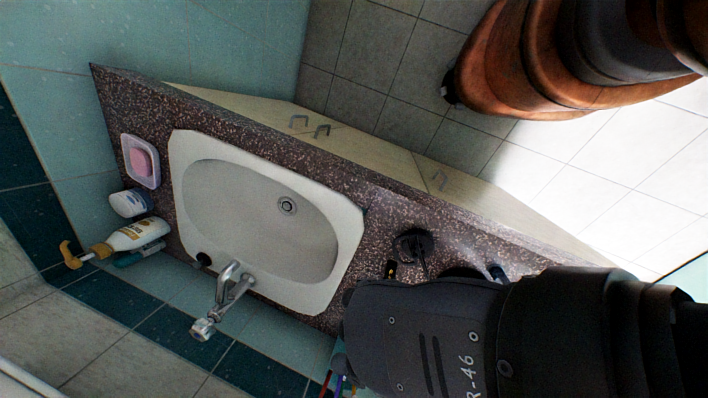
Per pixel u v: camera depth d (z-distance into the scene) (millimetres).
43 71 311
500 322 51
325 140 503
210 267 505
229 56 600
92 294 426
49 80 320
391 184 332
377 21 823
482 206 463
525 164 899
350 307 103
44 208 372
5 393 222
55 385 314
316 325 511
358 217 324
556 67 405
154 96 343
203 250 481
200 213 469
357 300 101
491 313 57
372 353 86
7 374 234
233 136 335
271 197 527
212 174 458
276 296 483
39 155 341
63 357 340
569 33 360
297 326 510
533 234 404
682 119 715
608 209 889
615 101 403
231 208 536
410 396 74
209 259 484
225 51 581
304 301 461
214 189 487
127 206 426
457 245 312
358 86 943
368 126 1008
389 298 89
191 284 511
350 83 947
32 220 364
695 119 707
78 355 348
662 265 926
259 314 504
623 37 319
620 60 330
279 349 455
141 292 459
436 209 300
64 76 332
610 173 833
